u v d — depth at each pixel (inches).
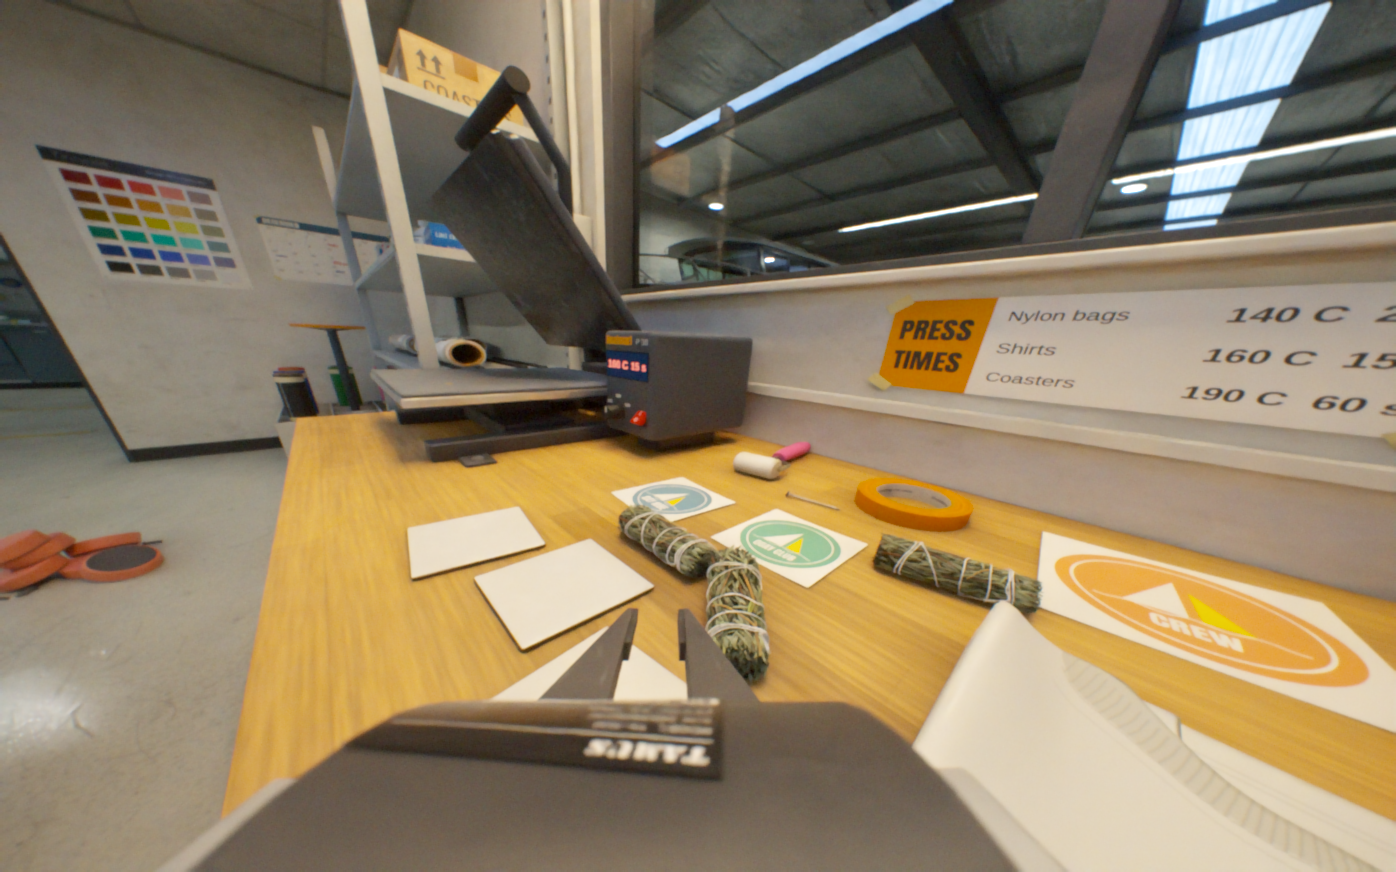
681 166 283.02
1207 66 166.20
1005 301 17.65
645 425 22.86
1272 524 13.86
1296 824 6.17
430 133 36.77
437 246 38.47
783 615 10.58
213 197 80.85
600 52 34.26
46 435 102.57
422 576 11.37
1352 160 224.88
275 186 85.67
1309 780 6.93
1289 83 170.34
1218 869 5.43
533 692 7.78
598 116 36.00
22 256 70.01
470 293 68.56
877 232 402.29
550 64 36.09
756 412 29.95
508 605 10.23
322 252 93.66
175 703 32.64
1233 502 14.37
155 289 80.30
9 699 32.37
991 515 17.73
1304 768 7.13
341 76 80.78
